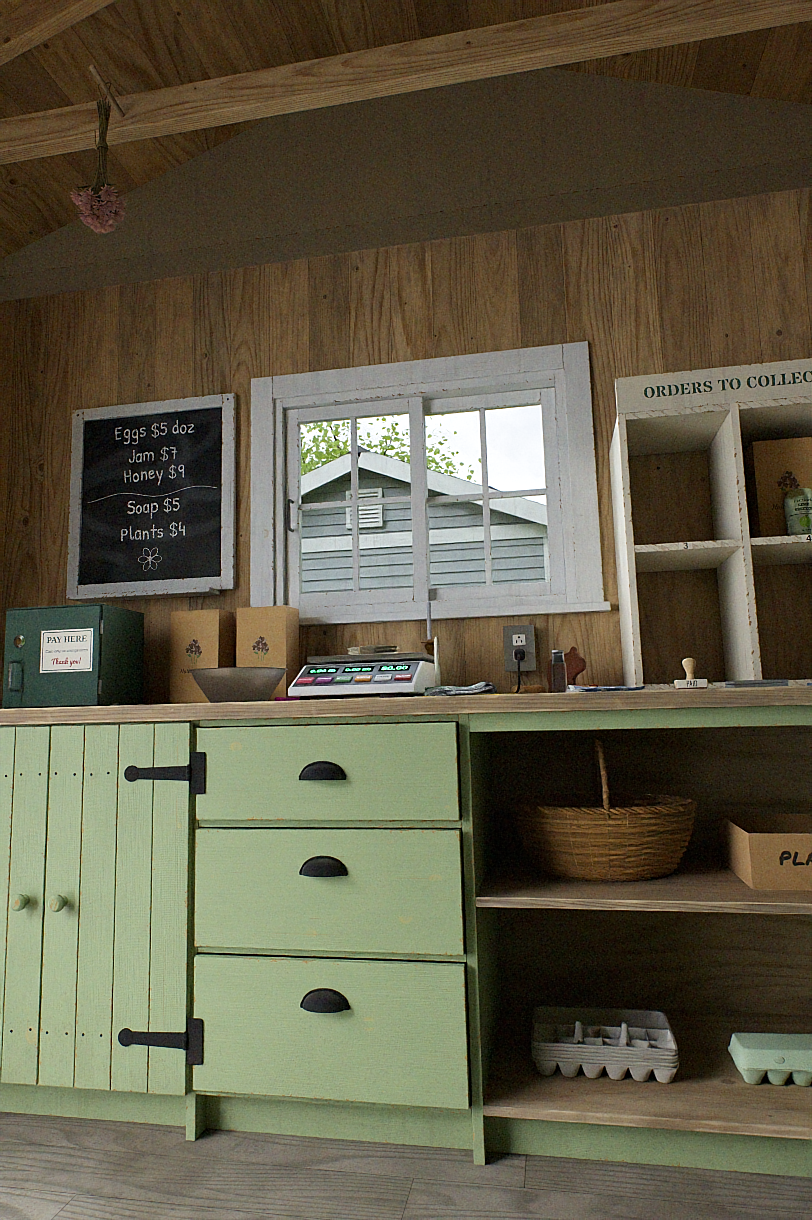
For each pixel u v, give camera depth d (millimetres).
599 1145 1493
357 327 2373
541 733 2095
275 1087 1555
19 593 2481
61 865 1706
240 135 2543
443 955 1546
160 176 2582
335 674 1813
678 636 2063
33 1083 1654
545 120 2341
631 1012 1768
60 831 1717
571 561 2155
